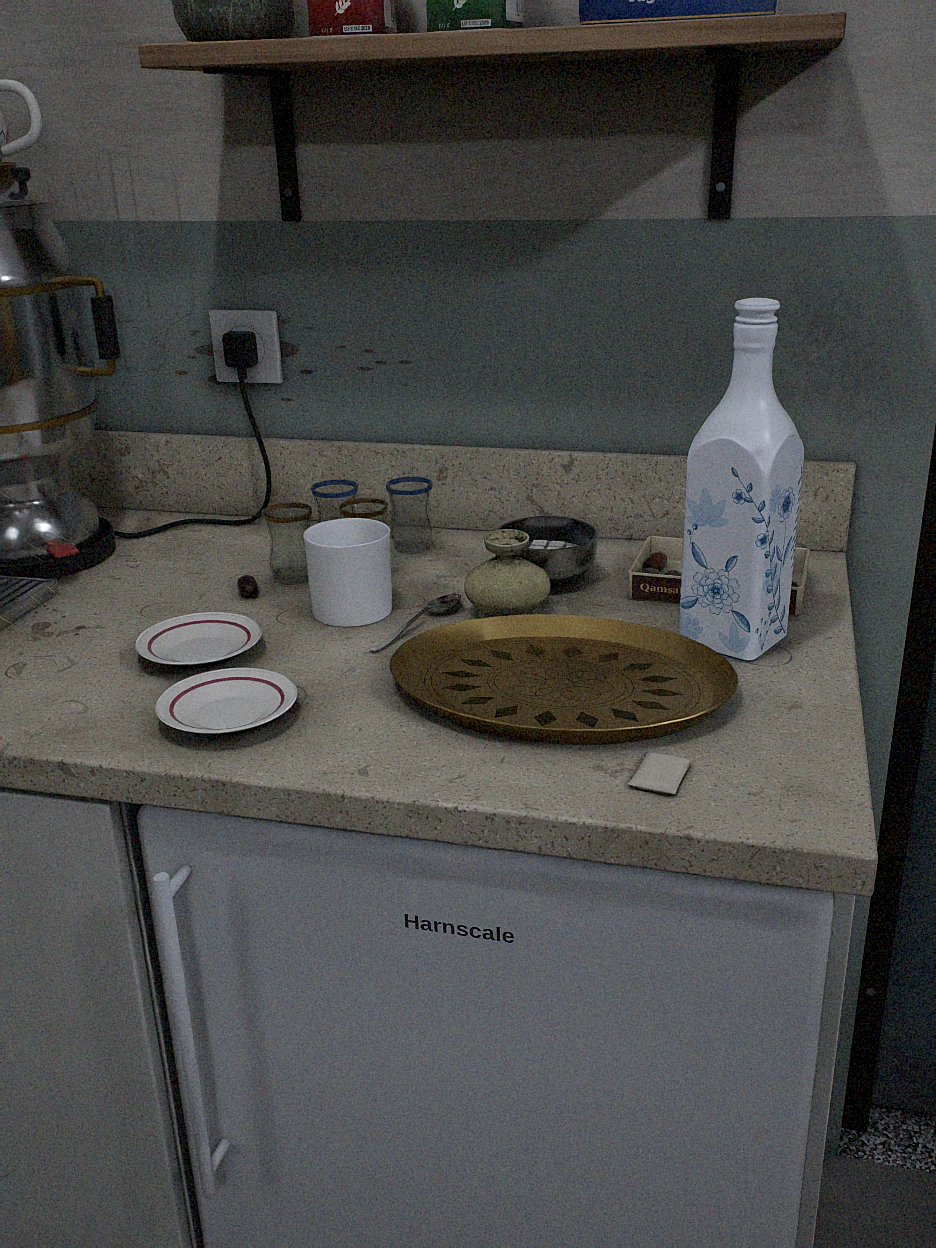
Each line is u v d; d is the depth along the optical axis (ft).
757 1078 2.931
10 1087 3.599
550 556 3.863
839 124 3.748
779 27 3.138
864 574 4.301
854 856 2.551
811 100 3.742
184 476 4.804
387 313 4.362
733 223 3.940
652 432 4.289
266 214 4.330
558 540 4.186
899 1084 5.533
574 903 2.861
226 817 3.070
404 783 2.859
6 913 3.301
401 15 3.946
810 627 3.646
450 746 3.020
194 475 4.790
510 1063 3.120
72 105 4.353
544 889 2.867
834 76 3.700
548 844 2.739
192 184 4.356
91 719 3.210
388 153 4.133
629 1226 3.245
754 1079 2.935
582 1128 3.147
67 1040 3.450
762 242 3.941
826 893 2.716
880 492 4.170
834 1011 3.117
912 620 4.492
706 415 4.215
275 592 4.032
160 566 4.296
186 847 3.106
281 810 2.900
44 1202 3.783
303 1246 3.631
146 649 3.502
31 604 3.925
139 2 4.146
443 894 2.952
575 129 3.948
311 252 4.344
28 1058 3.525
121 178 4.416
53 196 4.513
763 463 3.193
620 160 3.951
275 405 4.625
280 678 3.279
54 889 3.217
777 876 2.618
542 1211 3.309
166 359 4.665
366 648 3.589
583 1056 3.047
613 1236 3.276
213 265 4.460
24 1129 3.663
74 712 3.251
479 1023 3.092
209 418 4.721
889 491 4.161
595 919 2.864
